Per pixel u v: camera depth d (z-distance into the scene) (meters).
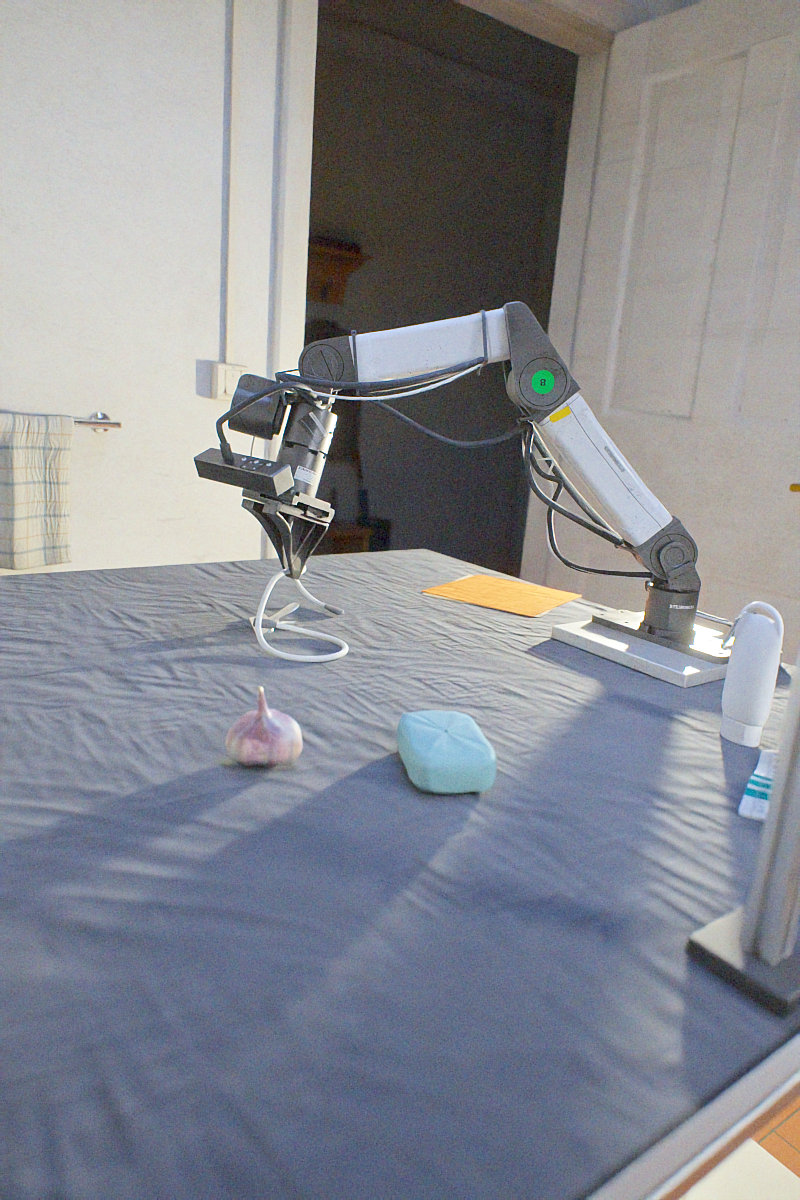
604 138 2.029
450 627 1.080
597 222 2.068
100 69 1.376
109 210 1.436
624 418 2.057
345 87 3.887
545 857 0.548
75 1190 0.301
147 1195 0.301
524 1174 0.321
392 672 0.888
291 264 1.637
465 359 0.935
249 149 1.551
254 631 0.996
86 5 1.342
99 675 0.813
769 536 1.783
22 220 1.363
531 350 0.913
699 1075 0.376
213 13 1.457
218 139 1.514
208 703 0.764
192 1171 0.312
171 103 1.452
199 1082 0.352
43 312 1.415
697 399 1.891
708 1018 0.412
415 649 0.975
